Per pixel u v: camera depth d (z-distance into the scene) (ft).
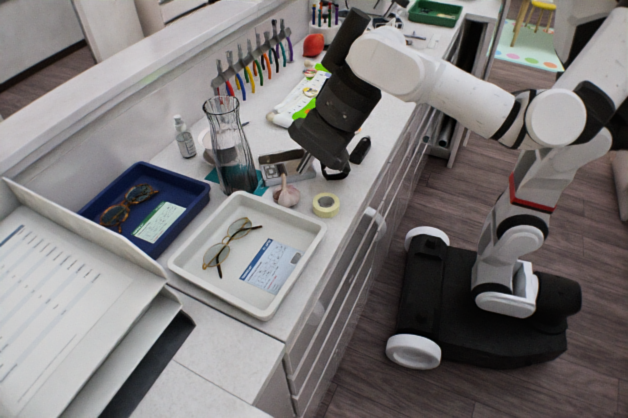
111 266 1.604
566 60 2.235
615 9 1.434
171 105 2.864
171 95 2.828
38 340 1.347
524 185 3.006
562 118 1.456
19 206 1.883
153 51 2.617
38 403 1.177
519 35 12.187
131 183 2.594
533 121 1.489
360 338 4.813
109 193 2.437
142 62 2.488
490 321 4.345
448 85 1.625
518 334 4.210
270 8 3.576
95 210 2.365
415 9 5.114
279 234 2.269
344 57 1.793
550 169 2.744
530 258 5.640
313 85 3.543
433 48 4.212
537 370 4.412
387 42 1.550
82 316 1.427
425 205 6.492
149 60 2.506
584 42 2.010
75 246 1.684
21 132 1.928
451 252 5.085
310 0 4.271
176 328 1.843
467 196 6.633
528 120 1.502
